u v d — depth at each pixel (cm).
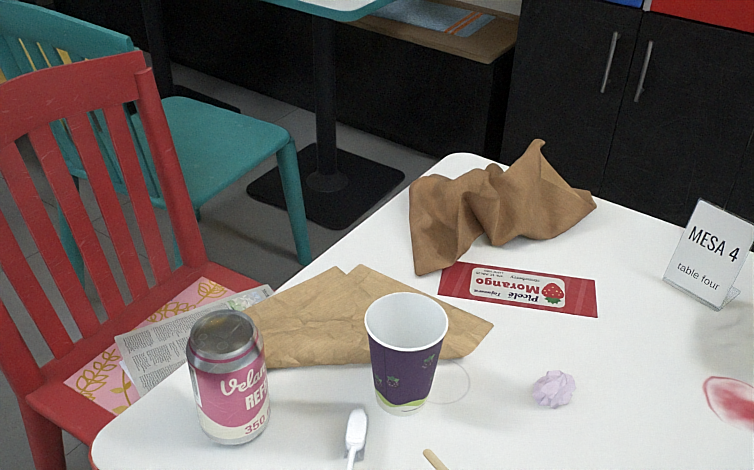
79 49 127.7
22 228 213.8
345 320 79.1
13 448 151.3
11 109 101.7
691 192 198.0
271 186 233.0
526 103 214.5
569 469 64.9
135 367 113.5
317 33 204.3
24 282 107.8
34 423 112.7
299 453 65.4
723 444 67.7
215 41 287.1
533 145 93.1
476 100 228.9
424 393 67.8
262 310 80.4
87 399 108.6
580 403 71.2
